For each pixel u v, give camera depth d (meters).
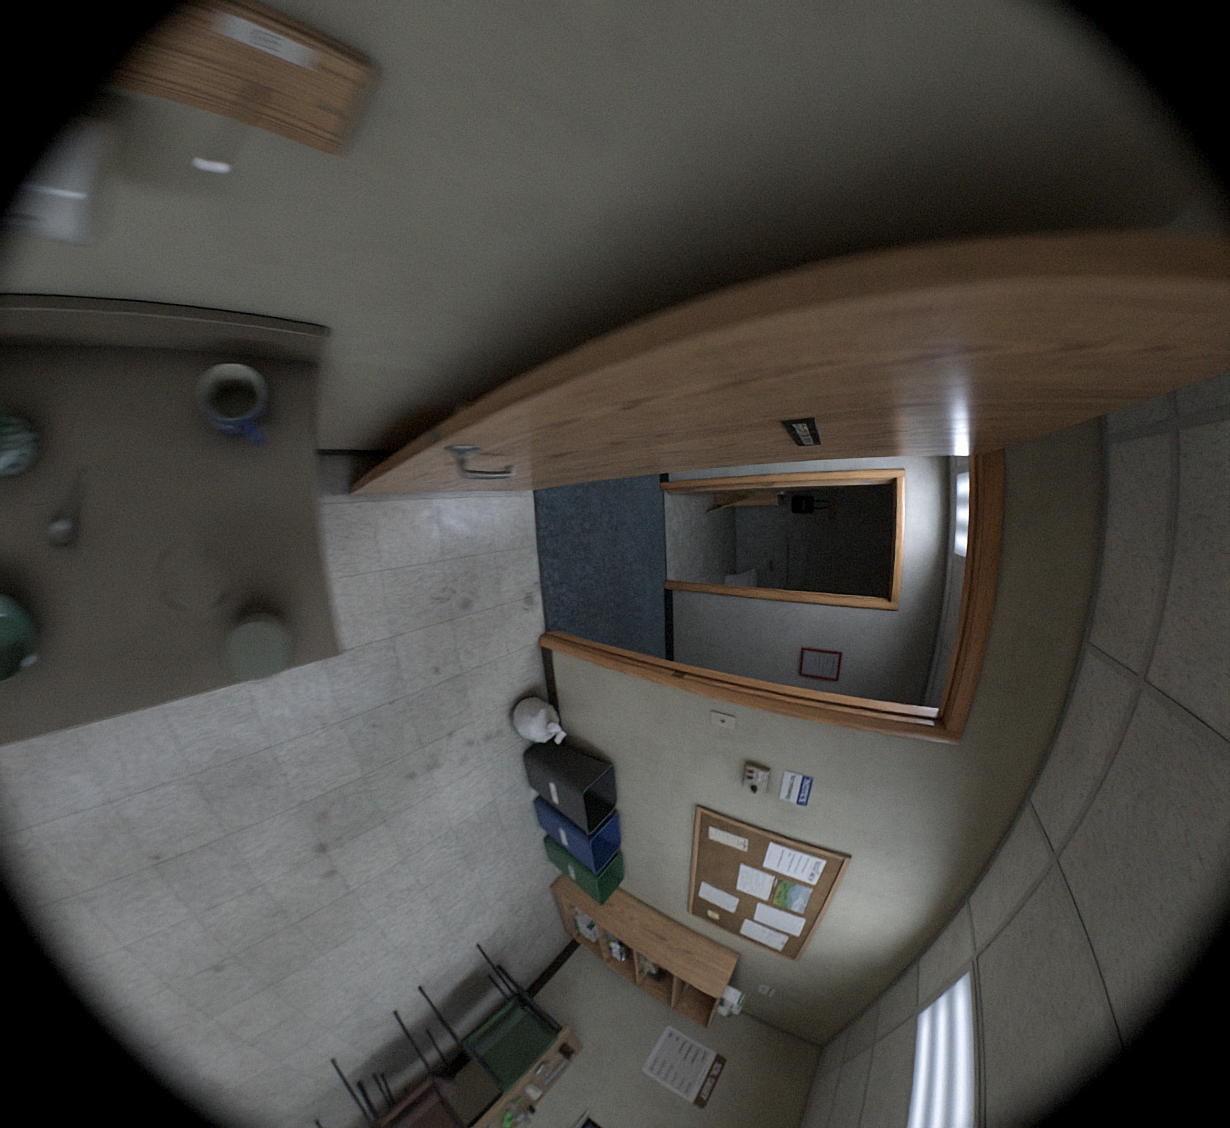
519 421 0.454
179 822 0.480
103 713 0.155
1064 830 0.393
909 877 0.835
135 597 0.209
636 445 0.705
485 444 0.579
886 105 0.104
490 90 0.114
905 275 0.144
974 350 0.192
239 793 0.679
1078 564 0.530
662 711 1.498
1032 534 0.613
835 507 4.295
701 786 1.418
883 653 2.151
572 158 0.182
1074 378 0.179
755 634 2.785
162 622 0.237
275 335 0.290
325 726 0.993
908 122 0.111
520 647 1.860
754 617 2.773
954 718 0.770
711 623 3.031
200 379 0.257
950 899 0.717
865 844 0.956
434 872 1.283
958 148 0.114
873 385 0.313
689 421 0.512
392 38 0.063
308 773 0.906
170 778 0.498
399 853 1.154
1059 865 0.354
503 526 1.748
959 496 1.581
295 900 0.720
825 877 1.050
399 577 1.290
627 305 0.423
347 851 0.961
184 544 0.265
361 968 0.824
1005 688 0.676
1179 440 0.221
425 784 1.327
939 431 0.485
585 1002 1.591
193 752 0.583
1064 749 0.503
